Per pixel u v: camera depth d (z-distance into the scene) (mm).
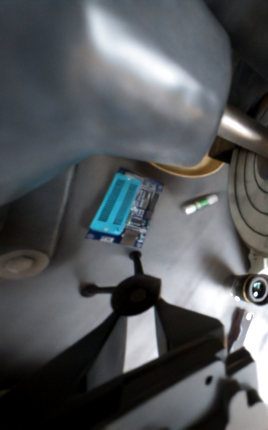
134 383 56
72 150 62
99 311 187
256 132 104
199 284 252
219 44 66
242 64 147
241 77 146
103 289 149
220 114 71
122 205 202
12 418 52
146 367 60
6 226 155
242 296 228
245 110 134
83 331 179
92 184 200
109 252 199
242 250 307
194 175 249
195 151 78
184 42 57
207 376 57
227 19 84
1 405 56
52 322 170
